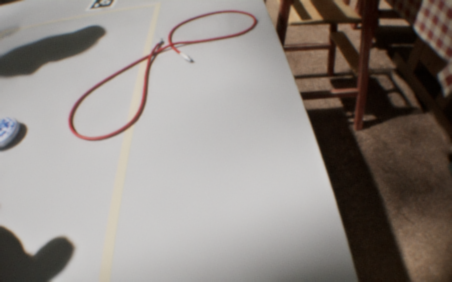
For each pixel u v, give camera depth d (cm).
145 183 44.2
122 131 51.4
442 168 131.9
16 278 35.2
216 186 43.2
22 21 87.6
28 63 69.3
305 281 33.9
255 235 38.1
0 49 76.5
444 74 89.9
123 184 44.3
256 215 39.9
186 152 47.6
